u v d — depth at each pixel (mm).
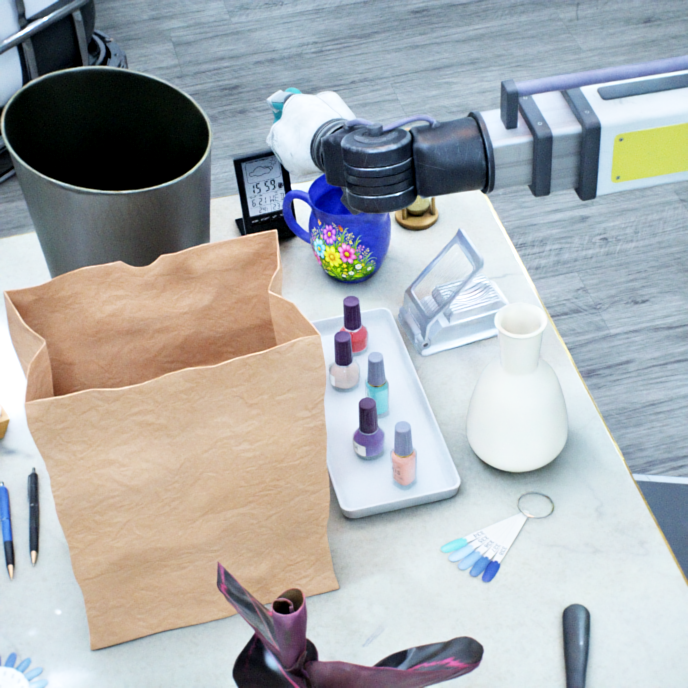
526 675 1509
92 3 3469
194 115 1734
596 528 1640
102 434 1357
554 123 1520
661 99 1530
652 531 1634
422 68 3691
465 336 1852
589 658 1520
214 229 2034
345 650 1540
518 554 1619
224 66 3733
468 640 1293
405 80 3657
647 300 3060
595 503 1665
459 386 1804
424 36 3795
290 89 1711
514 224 3249
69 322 1467
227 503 1460
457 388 1801
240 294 1505
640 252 3167
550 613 1562
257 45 3796
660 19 3813
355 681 1245
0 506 1686
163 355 1523
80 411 1329
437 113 3553
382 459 1720
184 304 1495
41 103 1787
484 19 3841
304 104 1619
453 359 1837
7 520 1669
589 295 3077
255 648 1394
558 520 1650
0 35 3262
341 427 1758
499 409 1627
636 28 3786
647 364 2929
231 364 1338
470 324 1849
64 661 1543
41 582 1617
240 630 1563
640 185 1568
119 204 1625
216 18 3896
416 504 1667
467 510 1666
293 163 1632
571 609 1551
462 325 1846
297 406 1402
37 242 2030
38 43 3355
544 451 1654
